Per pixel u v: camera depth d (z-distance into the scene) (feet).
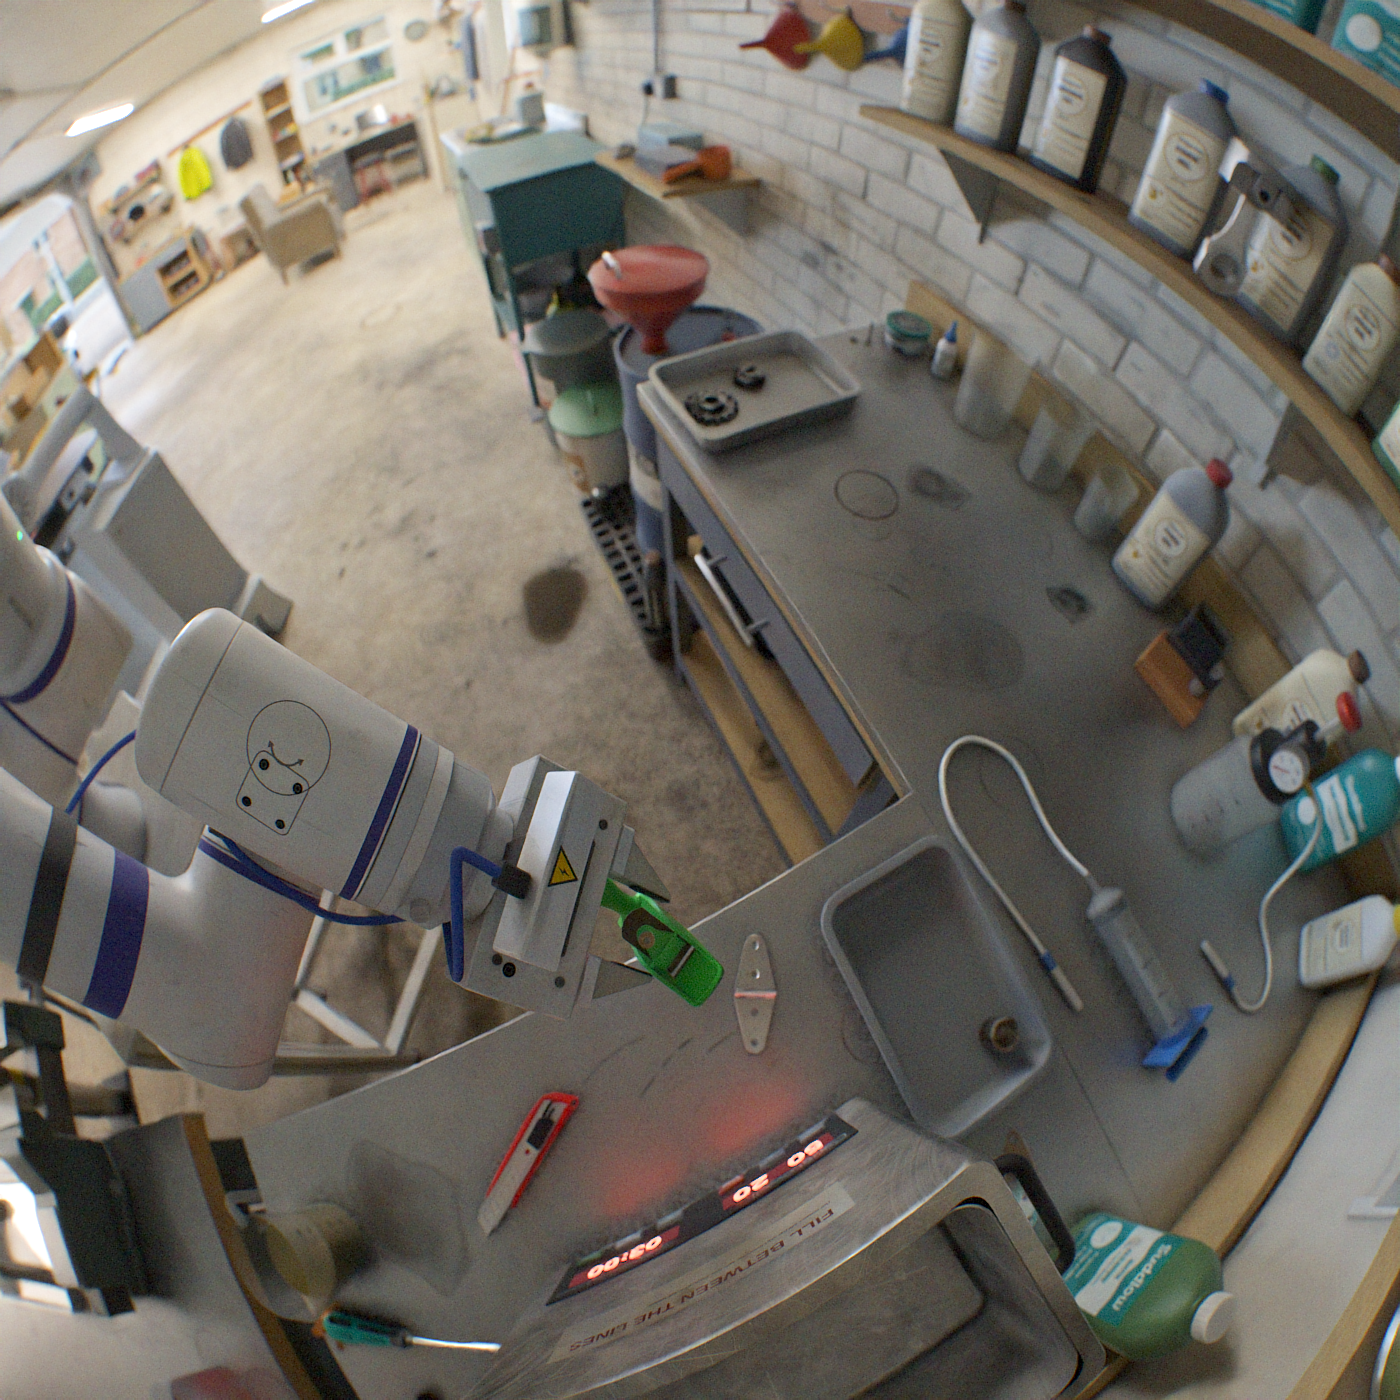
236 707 0.688
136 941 0.662
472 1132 1.428
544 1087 1.507
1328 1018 1.348
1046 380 2.719
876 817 1.904
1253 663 2.075
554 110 6.835
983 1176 0.710
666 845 4.770
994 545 2.471
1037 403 2.747
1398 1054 0.844
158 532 3.771
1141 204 1.378
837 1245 0.711
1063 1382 0.509
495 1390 0.581
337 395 7.805
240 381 8.491
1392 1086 0.772
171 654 0.627
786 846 4.287
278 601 5.580
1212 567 2.140
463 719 5.232
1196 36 0.793
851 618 2.257
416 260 10.328
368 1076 3.784
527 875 0.846
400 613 5.773
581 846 0.913
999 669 2.173
